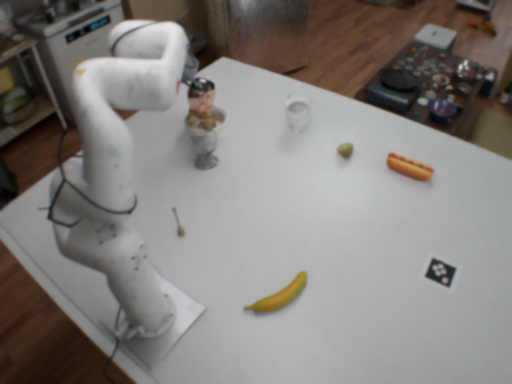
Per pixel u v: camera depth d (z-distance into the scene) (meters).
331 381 0.765
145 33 0.652
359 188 1.151
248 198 1.143
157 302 0.798
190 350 0.827
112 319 0.872
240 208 1.117
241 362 0.804
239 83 1.601
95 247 0.647
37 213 1.134
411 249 0.988
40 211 1.140
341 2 4.637
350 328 0.847
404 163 1.157
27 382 1.575
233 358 0.811
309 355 0.809
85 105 0.557
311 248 1.009
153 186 1.195
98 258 0.646
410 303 0.880
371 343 0.818
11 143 2.891
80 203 0.615
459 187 1.135
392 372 0.768
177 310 0.887
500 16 4.403
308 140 1.319
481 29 4.073
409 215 1.069
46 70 2.687
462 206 1.081
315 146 1.295
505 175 1.162
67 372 1.621
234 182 1.192
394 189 1.142
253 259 0.993
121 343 0.840
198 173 1.228
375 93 2.388
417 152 1.255
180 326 0.858
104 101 0.591
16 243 1.056
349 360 0.795
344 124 1.374
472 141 2.644
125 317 0.829
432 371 0.760
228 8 2.755
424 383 0.744
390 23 4.144
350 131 1.345
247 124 1.397
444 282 0.912
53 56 2.469
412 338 0.818
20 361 1.648
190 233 1.060
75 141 2.848
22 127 2.615
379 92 2.378
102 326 0.870
